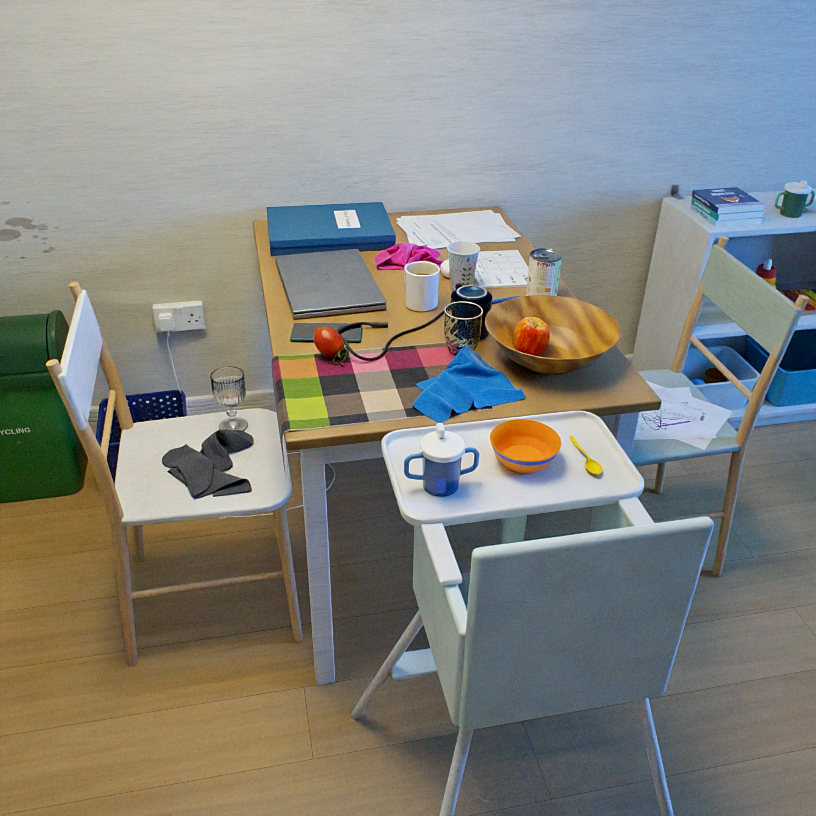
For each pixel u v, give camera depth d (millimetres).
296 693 1946
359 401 1637
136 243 2393
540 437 1490
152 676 1978
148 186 2312
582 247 2706
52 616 2125
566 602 1146
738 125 2584
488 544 2374
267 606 2166
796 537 2421
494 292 2052
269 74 2217
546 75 2373
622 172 2589
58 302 2441
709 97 2513
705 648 2077
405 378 1711
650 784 1772
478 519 1340
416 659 1725
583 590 1139
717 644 2089
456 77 2324
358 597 2198
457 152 2443
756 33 2434
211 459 1917
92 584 2219
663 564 1144
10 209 2269
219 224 2413
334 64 2238
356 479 2607
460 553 2342
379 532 2407
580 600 1149
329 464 2662
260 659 2025
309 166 2375
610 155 2549
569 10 2288
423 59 2279
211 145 2287
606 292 2822
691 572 1166
